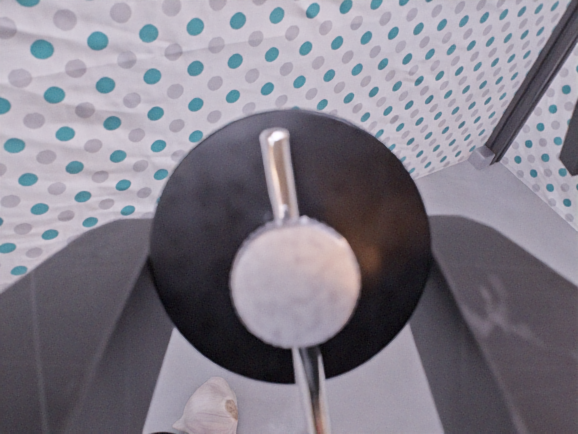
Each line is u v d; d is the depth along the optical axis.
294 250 0.064
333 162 0.083
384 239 0.086
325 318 0.066
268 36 0.386
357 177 0.084
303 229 0.064
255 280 0.064
